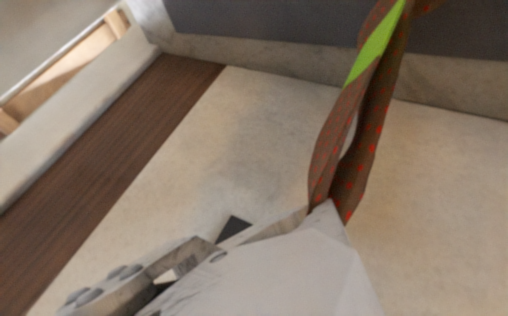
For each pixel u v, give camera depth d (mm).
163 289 72
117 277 72
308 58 251
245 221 199
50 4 328
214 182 229
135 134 277
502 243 166
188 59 332
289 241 54
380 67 141
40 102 1238
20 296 204
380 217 188
